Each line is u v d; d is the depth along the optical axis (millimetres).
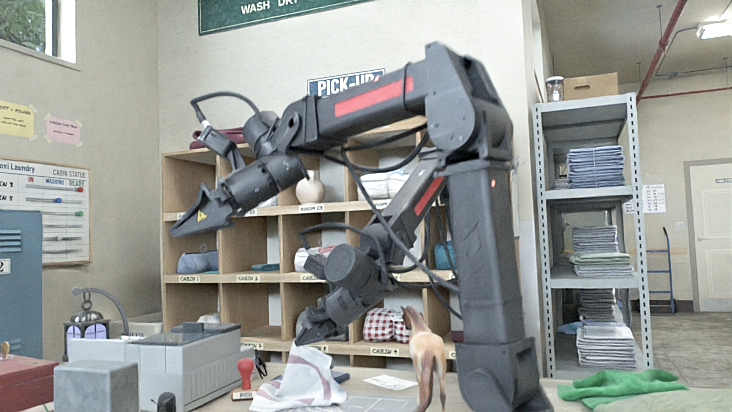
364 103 650
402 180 2384
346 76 2915
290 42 3055
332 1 2955
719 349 5211
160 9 3406
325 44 2974
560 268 3355
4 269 1965
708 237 7478
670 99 7723
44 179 2610
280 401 903
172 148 3325
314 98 702
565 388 942
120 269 3028
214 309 3104
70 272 2731
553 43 6112
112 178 3011
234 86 3179
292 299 2579
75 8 2846
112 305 2963
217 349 975
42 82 2644
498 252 538
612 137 3666
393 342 2388
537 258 2645
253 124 786
